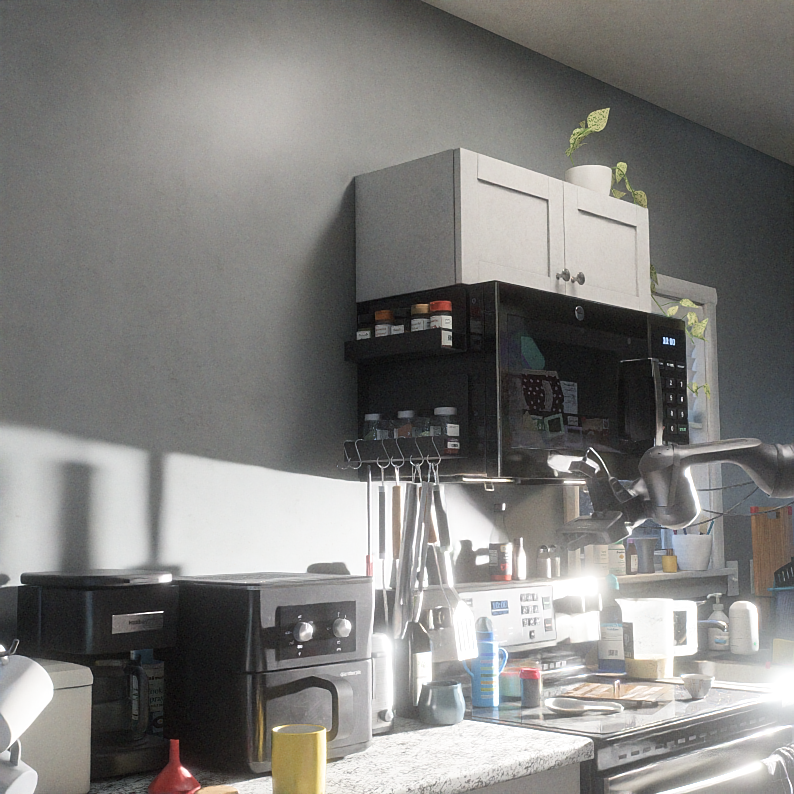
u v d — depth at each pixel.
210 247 2.519
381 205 2.777
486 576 3.088
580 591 3.150
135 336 2.368
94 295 2.308
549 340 2.638
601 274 2.997
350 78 2.860
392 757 2.119
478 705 2.652
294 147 2.713
